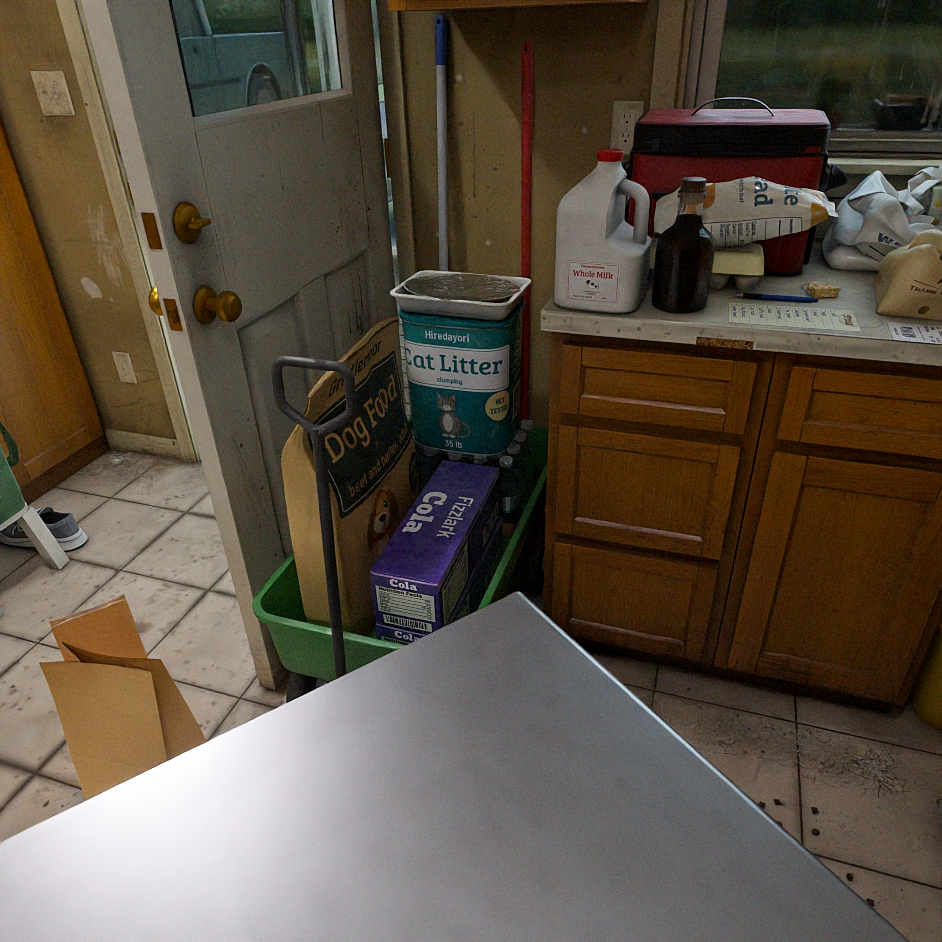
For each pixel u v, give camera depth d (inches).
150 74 43.13
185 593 80.55
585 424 55.41
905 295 46.22
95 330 98.31
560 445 56.38
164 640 74.45
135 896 16.56
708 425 51.65
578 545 60.83
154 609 78.49
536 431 76.49
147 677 51.80
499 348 62.47
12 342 90.26
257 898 16.43
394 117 70.76
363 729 20.27
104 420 106.81
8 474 76.97
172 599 79.77
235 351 54.68
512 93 66.73
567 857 17.00
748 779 58.89
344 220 67.44
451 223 74.82
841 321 47.26
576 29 62.54
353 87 65.64
